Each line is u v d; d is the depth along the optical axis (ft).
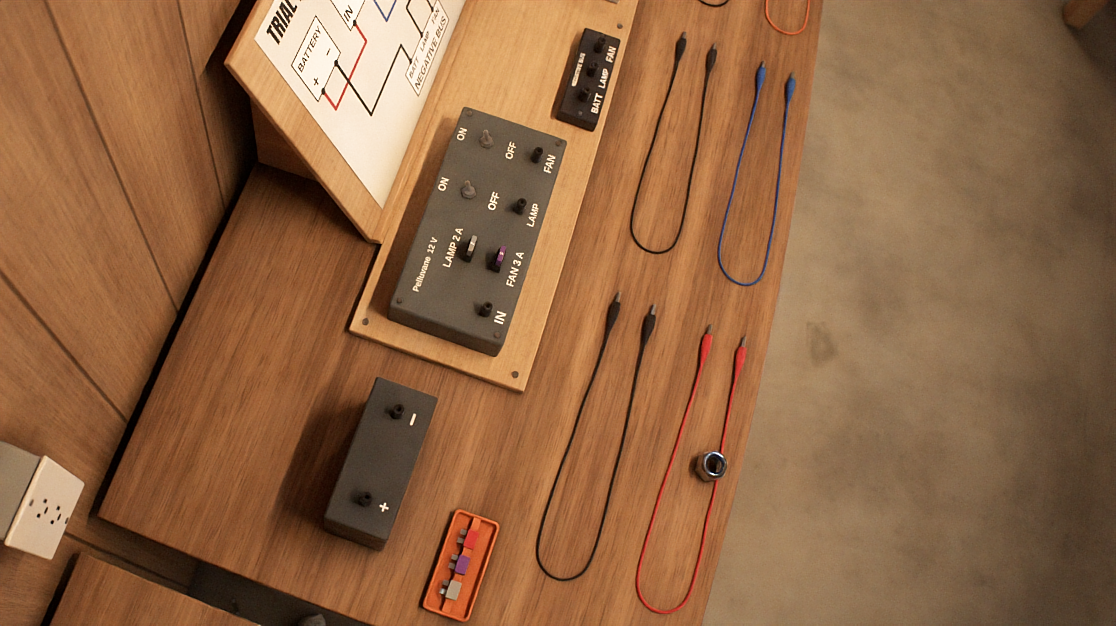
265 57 2.946
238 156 3.687
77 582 3.158
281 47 3.001
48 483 2.400
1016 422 6.333
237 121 3.508
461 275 3.394
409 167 3.699
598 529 3.249
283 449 3.344
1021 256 6.845
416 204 3.658
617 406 3.414
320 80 3.200
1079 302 6.702
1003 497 6.123
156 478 3.298
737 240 3.667
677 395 3.431
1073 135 7.300
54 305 2.447
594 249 3.643
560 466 3.324
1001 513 6.079
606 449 3.355
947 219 6.952
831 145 7.174
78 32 2.051
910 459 6.235
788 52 4.016
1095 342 6.575
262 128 3.493
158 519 3.245
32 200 2.123
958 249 6.856
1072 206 7.031
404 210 3.648
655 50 3.996
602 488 3.303
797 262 6.790
